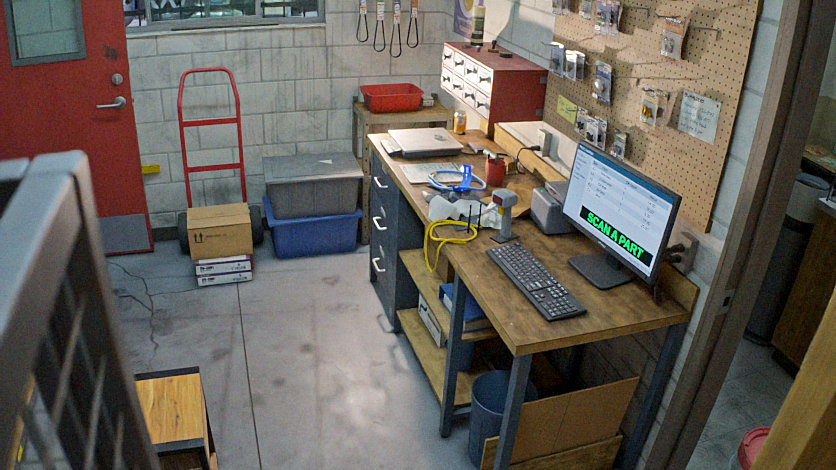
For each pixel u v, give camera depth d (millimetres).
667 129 1917
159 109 3553
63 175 296
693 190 1831
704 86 1724
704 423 2089
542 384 2689
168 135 3644
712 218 1796
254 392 2769
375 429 2612
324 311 3361
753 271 1733
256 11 3504
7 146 3224
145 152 3647
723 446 2540
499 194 2170
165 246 3889
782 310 3122
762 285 3158
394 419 2671
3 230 242
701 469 2425
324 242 3853
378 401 2767
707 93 1716
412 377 2923
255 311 3326
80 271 328
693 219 1845
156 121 3582
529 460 2108
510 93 2650
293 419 2636
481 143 3194
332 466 2416
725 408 2760
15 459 2117
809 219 2855
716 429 2637
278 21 3565
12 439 176
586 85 2342
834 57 4948
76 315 310
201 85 3566
